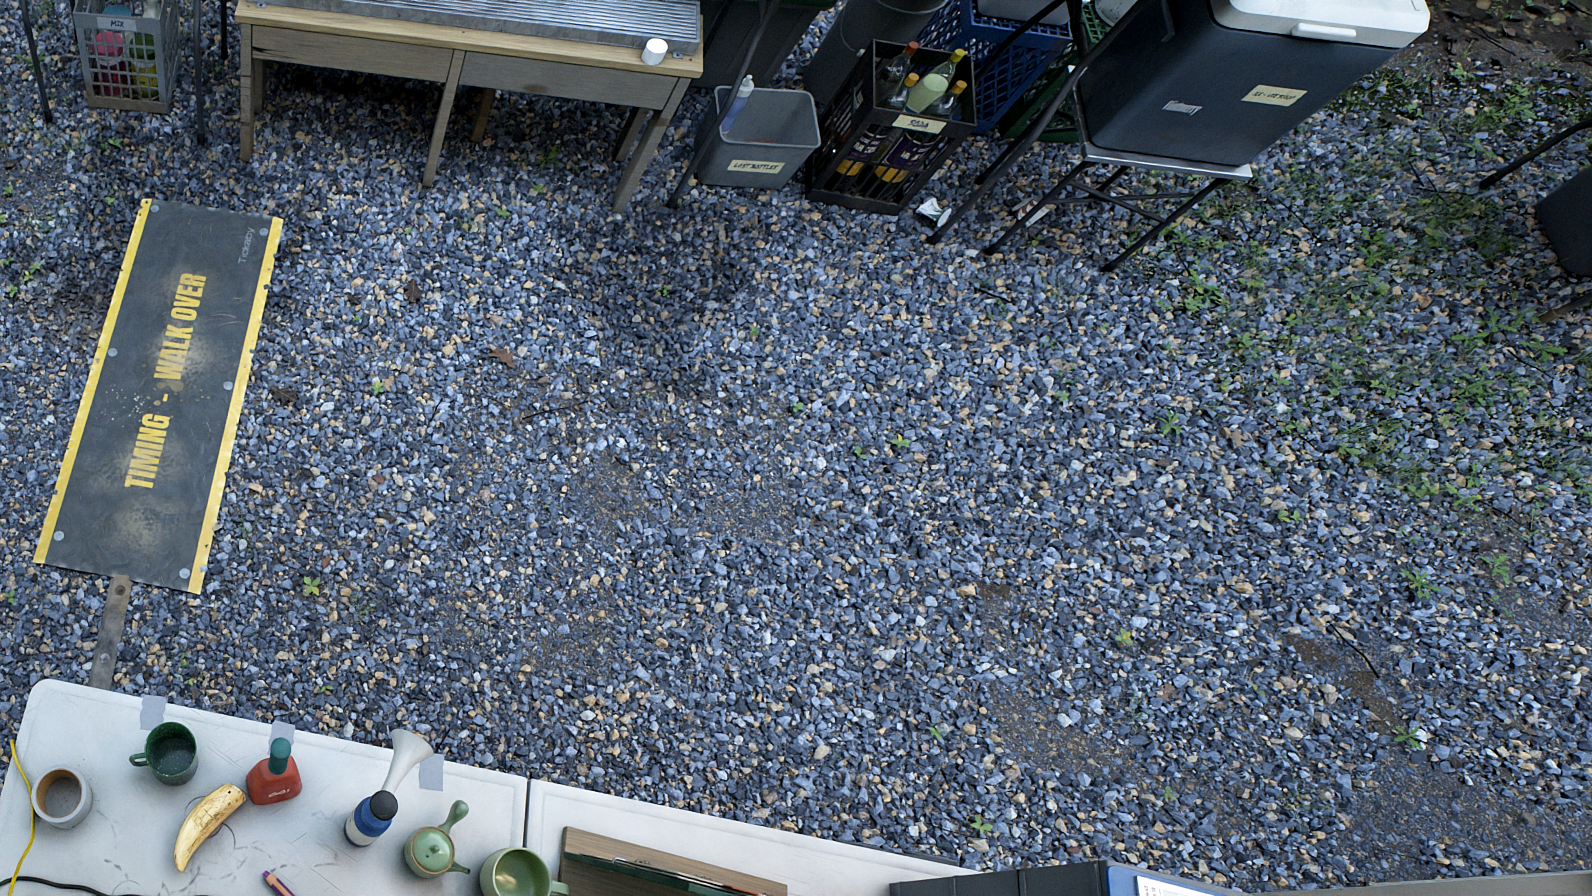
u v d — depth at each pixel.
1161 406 2.194
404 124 2.617
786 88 2.634
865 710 1.936
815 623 2.009
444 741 1.936
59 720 1.189
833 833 1.846
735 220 2.454
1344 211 2.406
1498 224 2.370
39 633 2.057
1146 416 2.179
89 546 2.124
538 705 1.955
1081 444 2.163
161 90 2.588
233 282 2.408
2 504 2.185
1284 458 2.128
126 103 2.648
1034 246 2.391
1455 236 2.363
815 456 2.176
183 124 2.650
